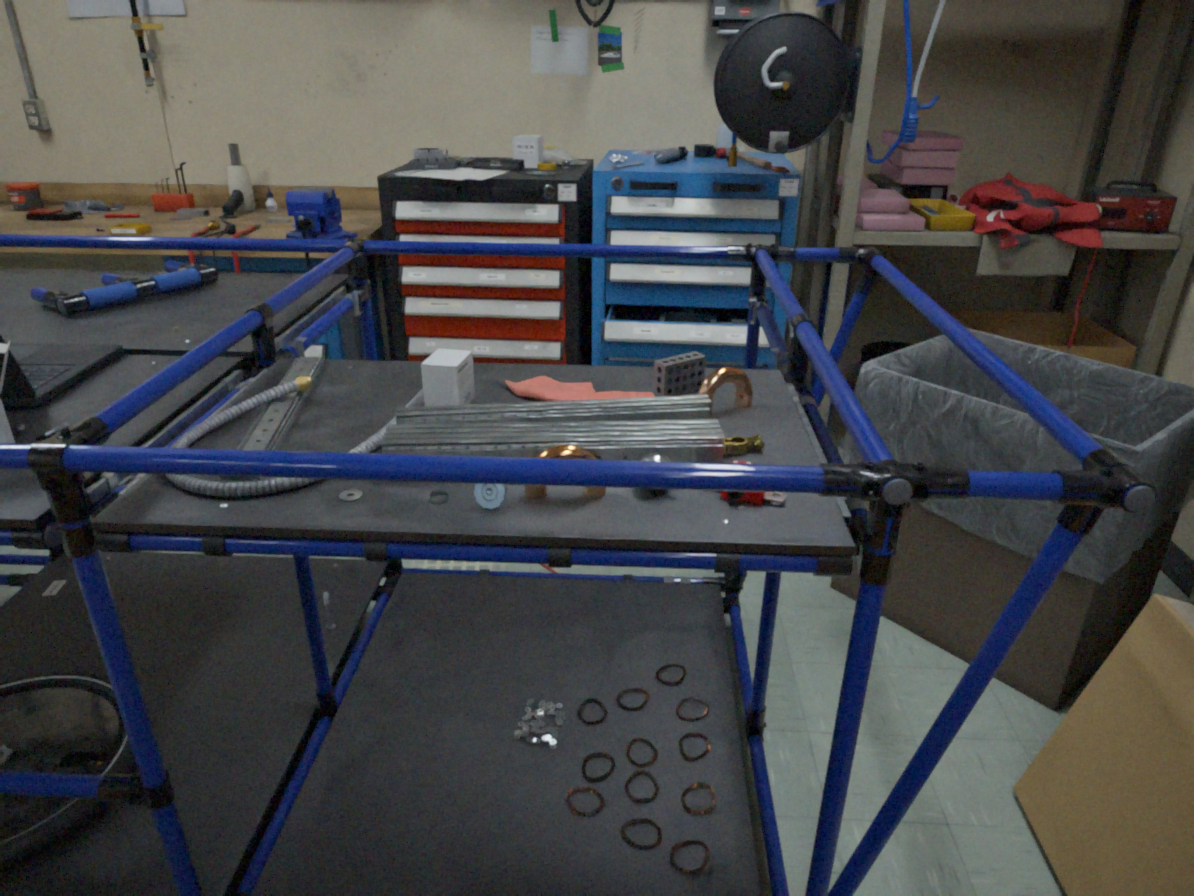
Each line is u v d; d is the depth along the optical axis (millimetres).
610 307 2898
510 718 1643
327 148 3074
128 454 848
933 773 1721
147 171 3144
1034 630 1868
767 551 849
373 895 1299
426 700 1687
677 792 1482
